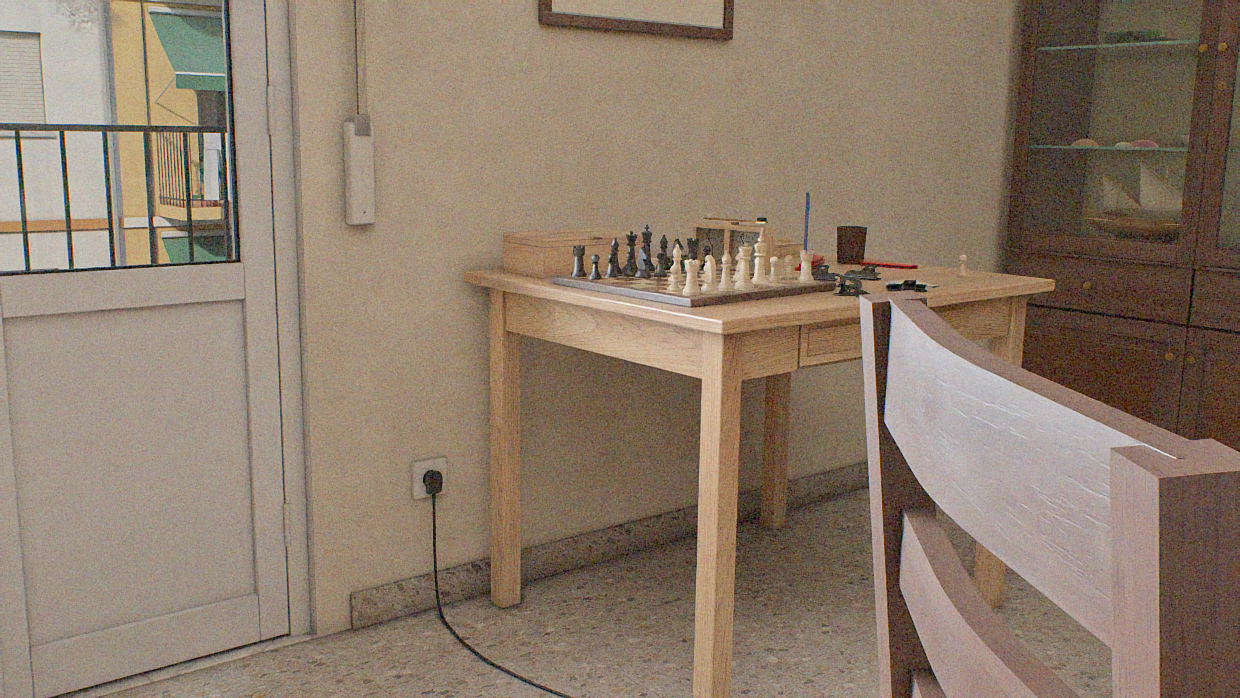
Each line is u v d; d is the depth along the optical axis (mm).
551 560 2783
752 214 3054
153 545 2226
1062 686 500
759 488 3235
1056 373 3646
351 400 2396
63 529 2117
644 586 2730
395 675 2266
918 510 733
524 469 2706
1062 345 3620
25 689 2102
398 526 2513
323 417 2361
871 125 3303
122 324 2128
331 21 2245
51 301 2031
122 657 2206
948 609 594
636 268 2382
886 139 3354
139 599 2225
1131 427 405
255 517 2334
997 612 2611
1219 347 3248
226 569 2327
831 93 3177
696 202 2922
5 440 2018
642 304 2052
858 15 3198
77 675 2157
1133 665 382
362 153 2291
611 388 2837
